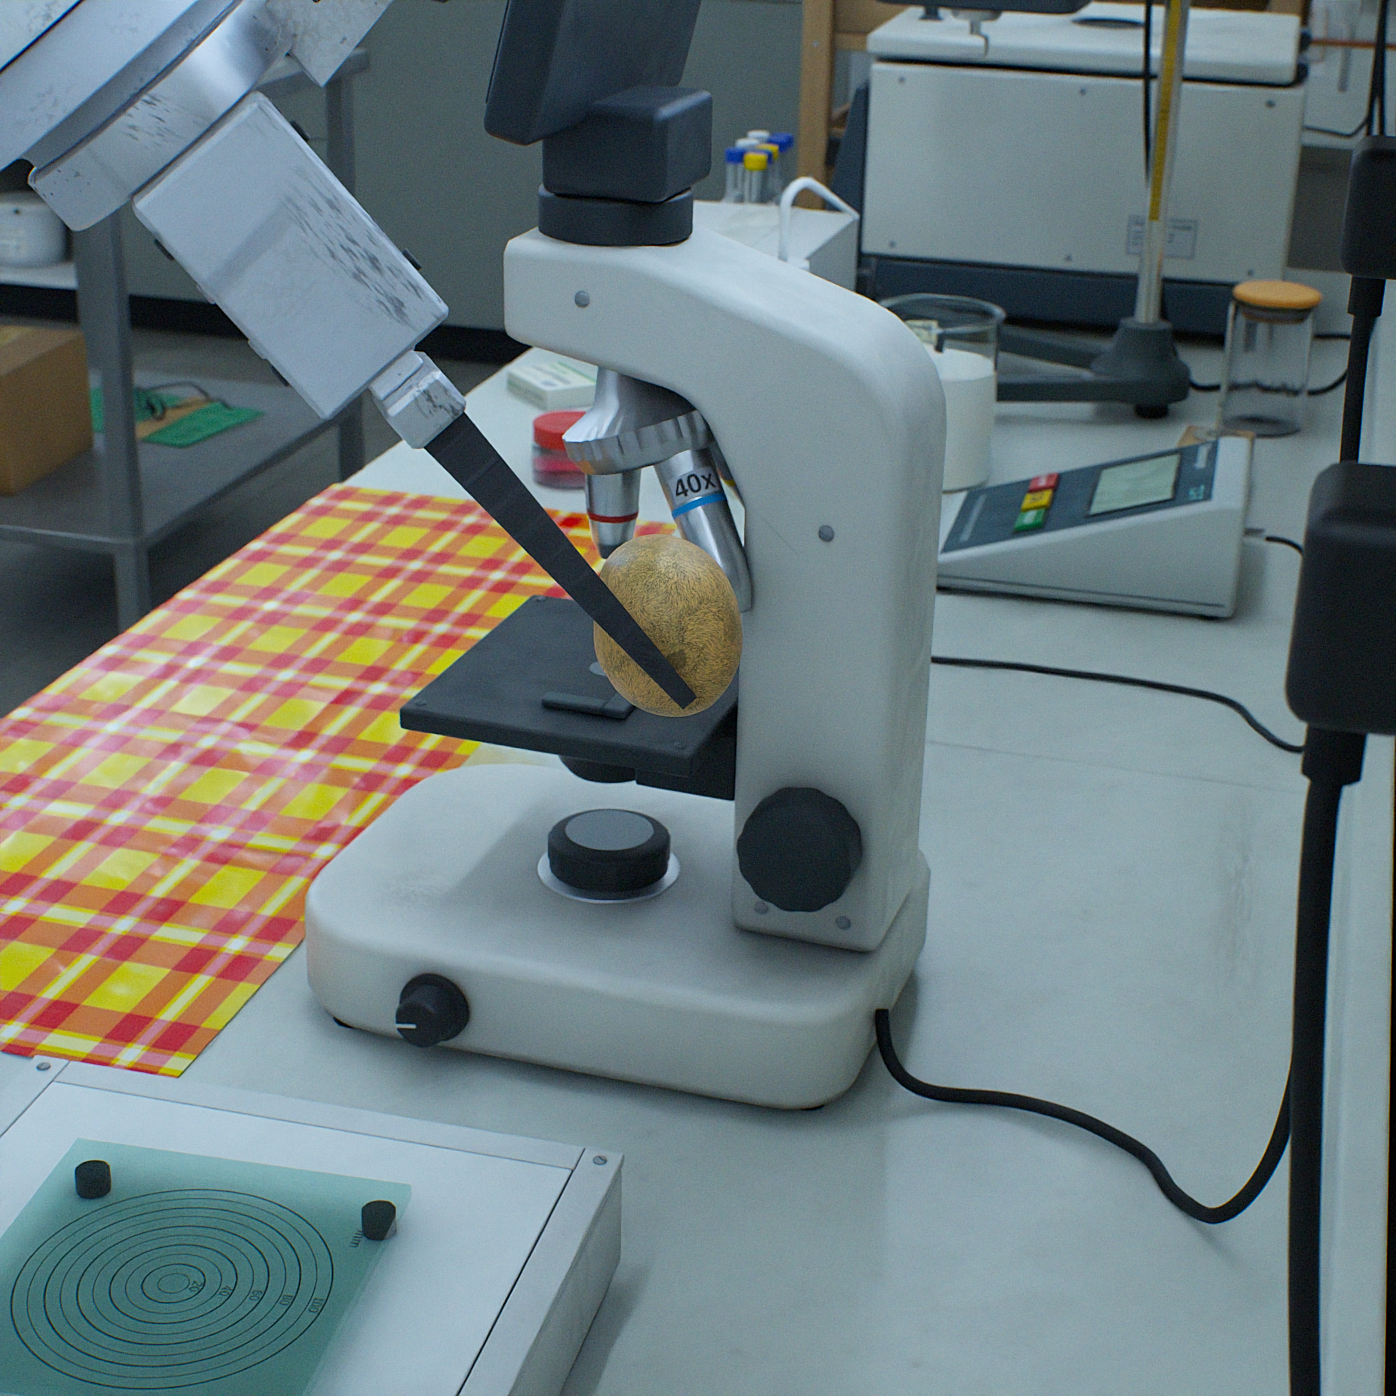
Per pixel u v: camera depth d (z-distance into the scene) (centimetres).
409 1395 69.1
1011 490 156.5
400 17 501.0
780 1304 81.6
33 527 351.5
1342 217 313.1
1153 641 141.1
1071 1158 90.3
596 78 84.2
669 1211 86.6
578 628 100.4
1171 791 121.5
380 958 94.2
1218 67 196.3
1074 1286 83.0
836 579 87.6
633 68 87.7
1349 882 100.9
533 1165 80.2
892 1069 93.6
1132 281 205.1
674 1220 86.0
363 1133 81.8
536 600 103.4
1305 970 42.0
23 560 406.7
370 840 102.1
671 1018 91.1
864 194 208.4
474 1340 71.5
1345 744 40.0
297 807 116.9
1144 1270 83.9
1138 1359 79.3
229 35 51.3
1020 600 147.1
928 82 202.9
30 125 49.5
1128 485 149.6
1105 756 125.3
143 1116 82.4
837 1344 79.7
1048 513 148.7
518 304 87.7
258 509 435.1
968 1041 98.1
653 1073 92.4
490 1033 94.0
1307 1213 43.3
